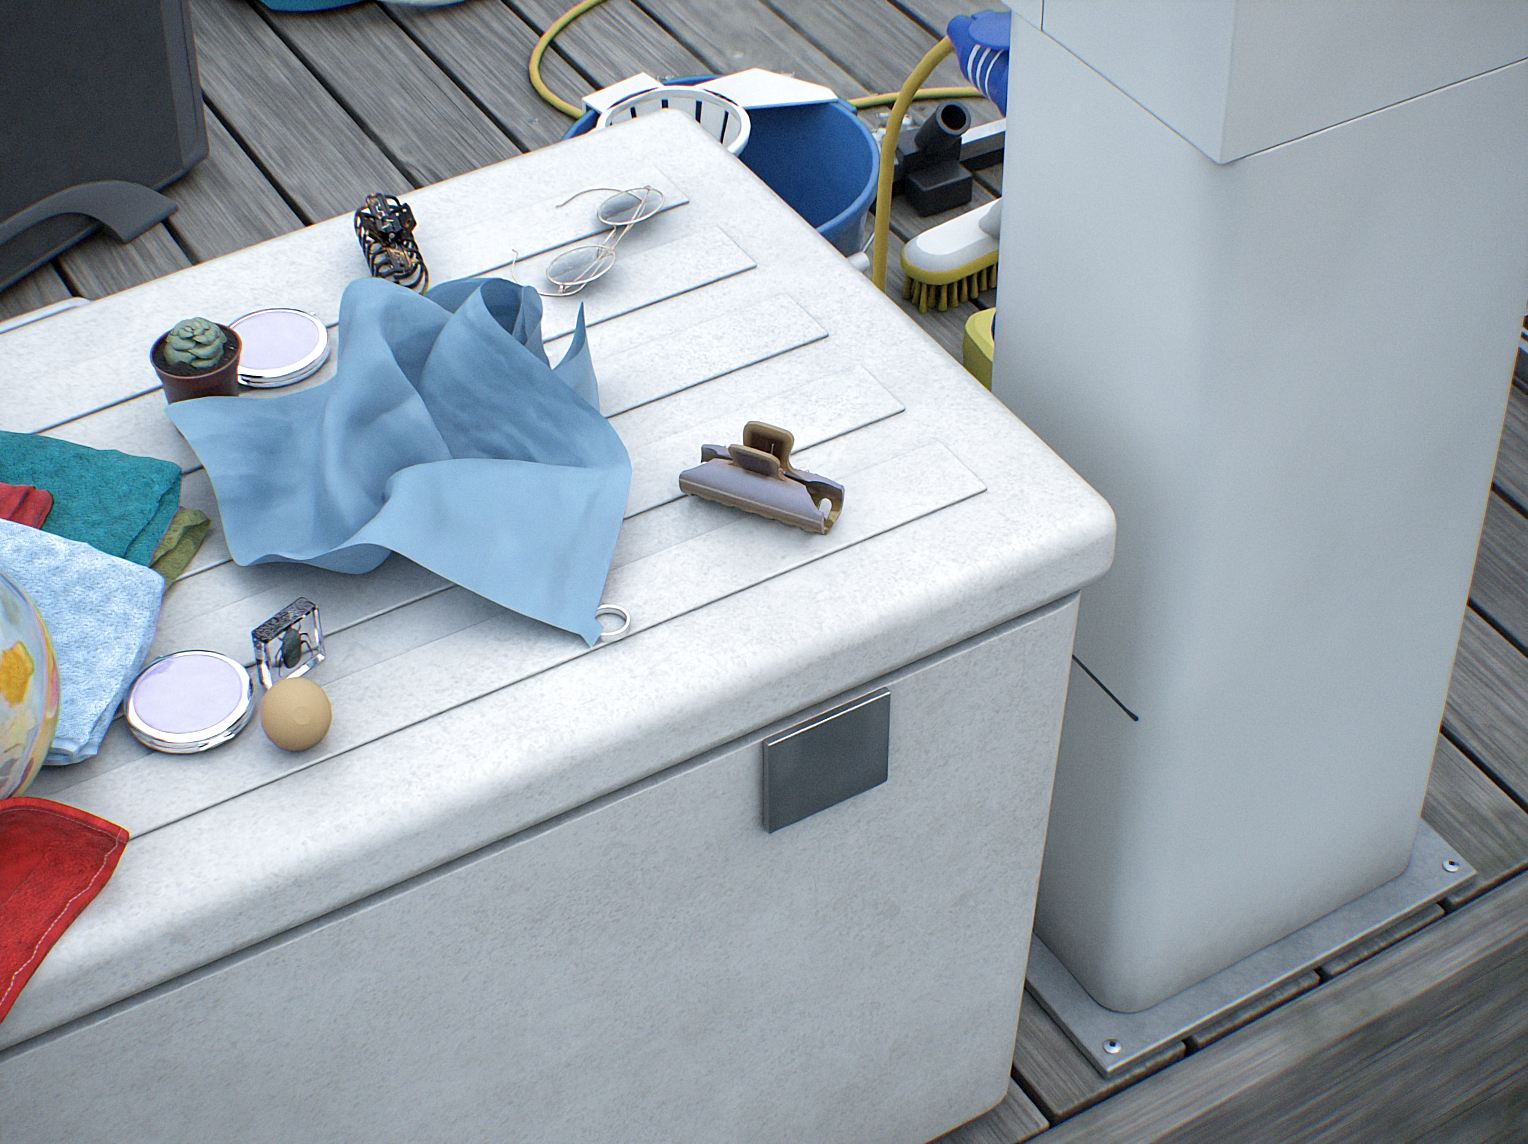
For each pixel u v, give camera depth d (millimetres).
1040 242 1696
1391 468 1756
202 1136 1451
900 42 3030
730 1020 1651
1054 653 1605
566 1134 1632
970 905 1718
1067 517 1552
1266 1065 1961
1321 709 1877
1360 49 1506
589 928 1523
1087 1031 1971
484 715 1433
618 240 1745
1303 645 1818
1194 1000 1991
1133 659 1773
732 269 1725
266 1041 1432
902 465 1580
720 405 1627
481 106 2947
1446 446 1777
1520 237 1690
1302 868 1989
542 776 1421
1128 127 1565
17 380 1653
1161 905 1911
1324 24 1478
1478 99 1589
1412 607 1866
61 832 1332
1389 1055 2044
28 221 2638
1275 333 1610
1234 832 1907
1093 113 1592
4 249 2636
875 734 1546
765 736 1506
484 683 1447
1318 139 1531
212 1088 1431
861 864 1627
